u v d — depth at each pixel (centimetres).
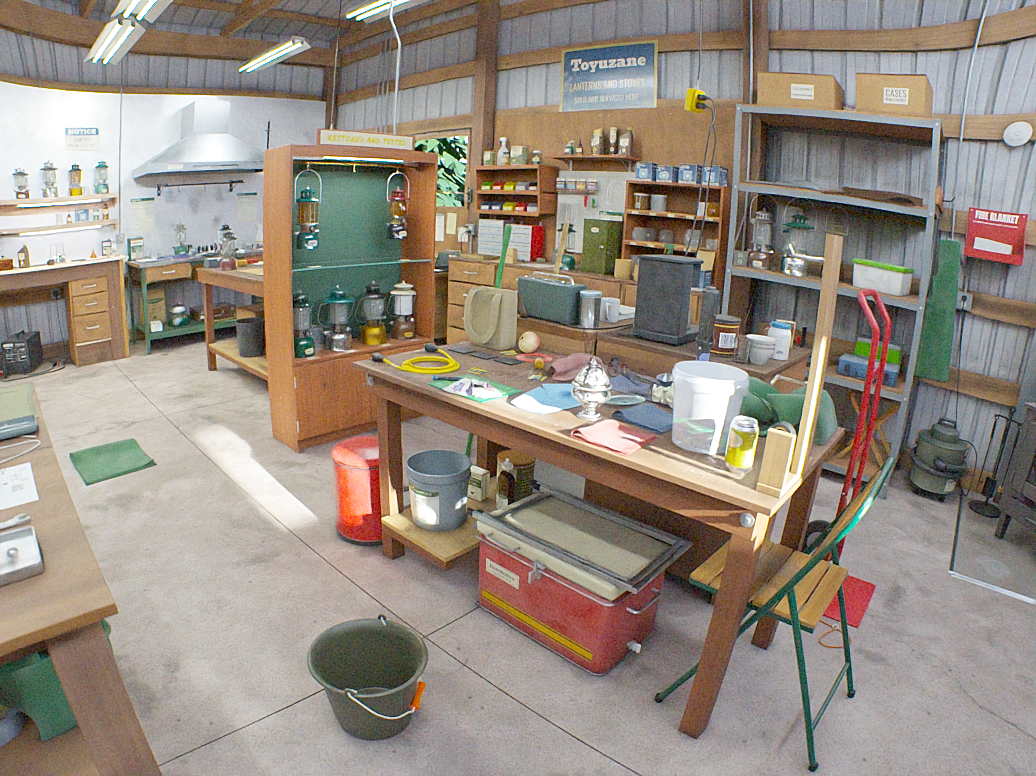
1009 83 251.0
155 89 515.8
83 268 457.5
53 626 59.7
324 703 157.2
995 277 277.9
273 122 624.2
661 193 421.2
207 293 458.9
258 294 374.0
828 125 312.8
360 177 348.8
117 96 480.5
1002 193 264.9
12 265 419.8
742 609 137.5
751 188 318.1
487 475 244.5
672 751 145.2
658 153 414.9
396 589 216.2
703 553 211.8
